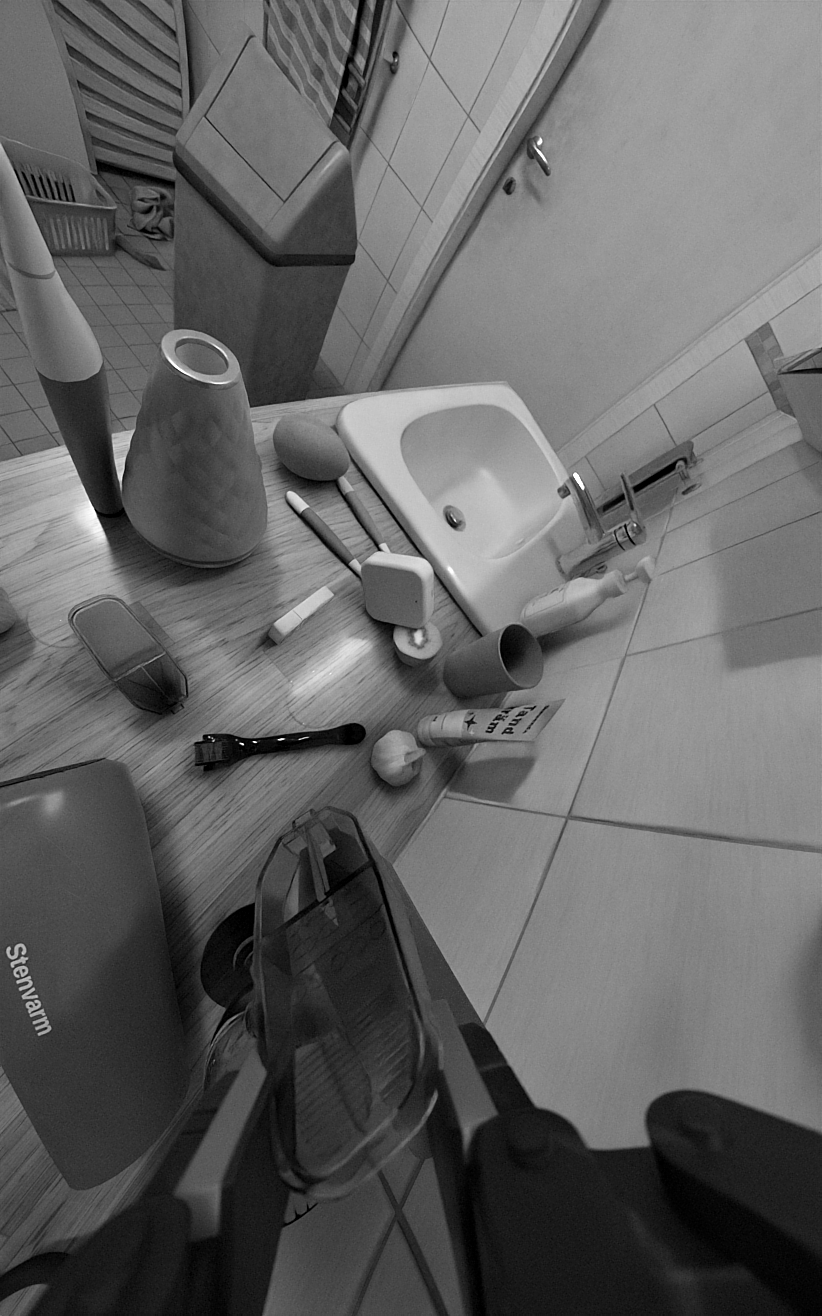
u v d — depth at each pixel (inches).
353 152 36.74
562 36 23.63
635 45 23.39
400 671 13.86
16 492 7.74
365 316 50.46
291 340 38.49
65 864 4.98
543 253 36.72
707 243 29.04
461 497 26.81
